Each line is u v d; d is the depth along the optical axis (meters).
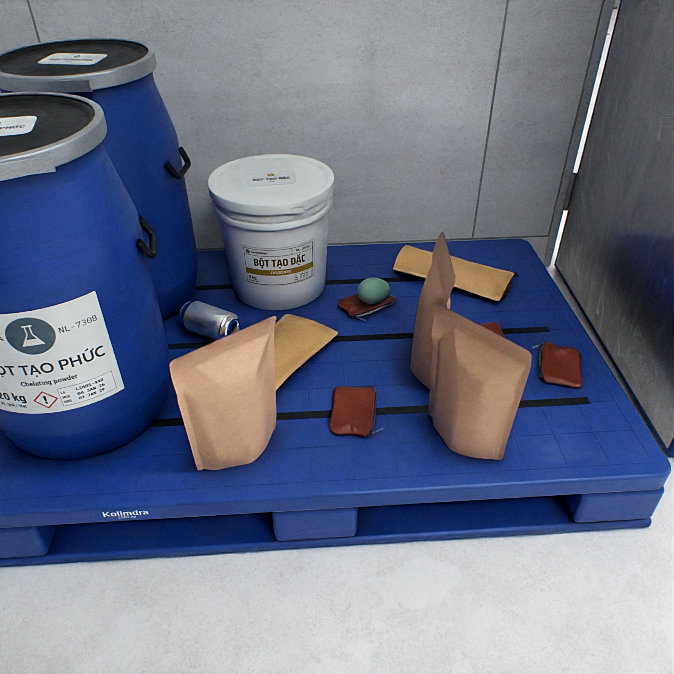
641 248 1.289
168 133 1.168
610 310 1.435
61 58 1.104
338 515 1.007
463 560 1.043
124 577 1.023
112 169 0.886
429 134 1.526
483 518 1.083
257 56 1.388
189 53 1.375
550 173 1.612
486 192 1.634
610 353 1.440
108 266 0.862
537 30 1.392
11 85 1.003
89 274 0.840
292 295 1.346
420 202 1.640
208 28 1.346
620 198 1.374
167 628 0.954
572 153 1.578
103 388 0.943
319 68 1.412
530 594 0.994
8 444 1.059
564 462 1.019
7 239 0.769
